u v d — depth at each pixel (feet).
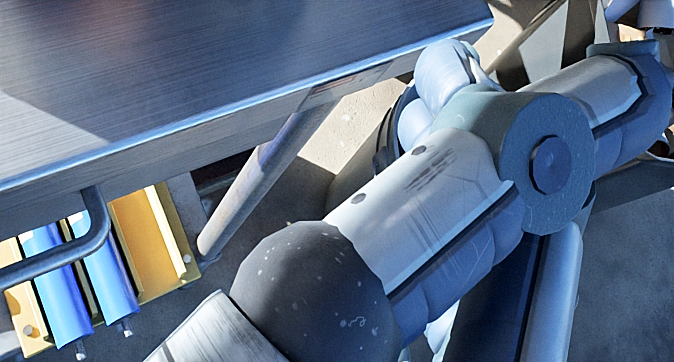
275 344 0.221
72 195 1.305
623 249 5.297
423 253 0.240
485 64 5.334
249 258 0.246
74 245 1.192
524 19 5.697
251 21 1.102
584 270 5.059
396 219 0.242
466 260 0.247
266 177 2.150
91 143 0.929
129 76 0.983
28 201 0.945
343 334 0.223
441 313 0.255
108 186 1.365
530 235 0.310
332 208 4.134
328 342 0.221
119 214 2.993
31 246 2.670
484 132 0.263
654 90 0.289
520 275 0.294
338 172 4.452
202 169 3.890
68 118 0.927
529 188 0.260
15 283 1.143
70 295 2.663
